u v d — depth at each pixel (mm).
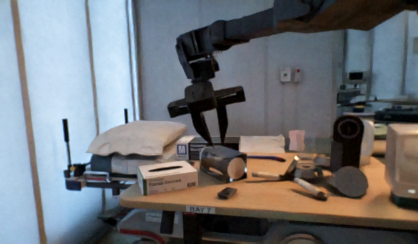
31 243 1441
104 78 2091
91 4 1937
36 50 1474
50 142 1569
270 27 290
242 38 368
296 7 220
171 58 2573
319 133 2363
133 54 2546
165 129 1665
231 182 765
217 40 376
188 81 2566
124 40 2385
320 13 209
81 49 1832
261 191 693
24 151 1400
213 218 1844
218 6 2407
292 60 2331
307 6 210
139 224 1581
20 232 1378
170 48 2562
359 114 856
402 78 5401
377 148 1321
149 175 711
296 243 1361
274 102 2413
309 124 2372
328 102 2311
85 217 1871
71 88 1739
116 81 2259
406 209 572
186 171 735
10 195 1324
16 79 1356
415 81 5268
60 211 1645
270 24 288
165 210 699
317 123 2356
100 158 1552
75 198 1774
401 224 532
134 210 1730
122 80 2352
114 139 1563
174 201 649
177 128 1862
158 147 1494
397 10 231
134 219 1592
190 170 742
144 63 2641
